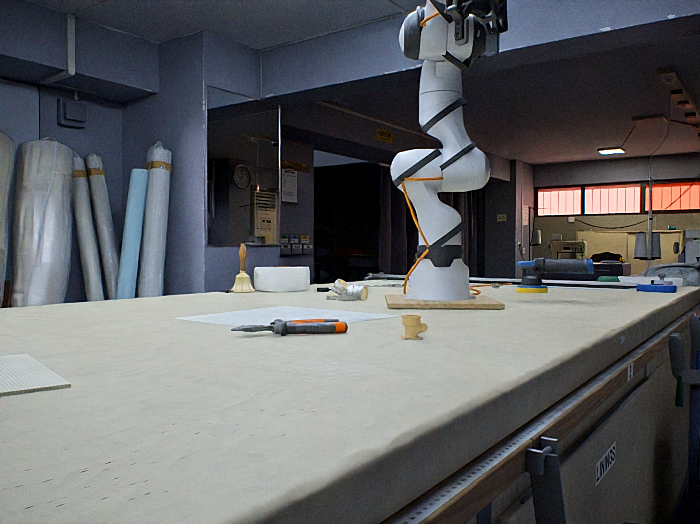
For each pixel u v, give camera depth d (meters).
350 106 5.702
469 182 1.514
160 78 3.935
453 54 1.445
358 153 6.457
